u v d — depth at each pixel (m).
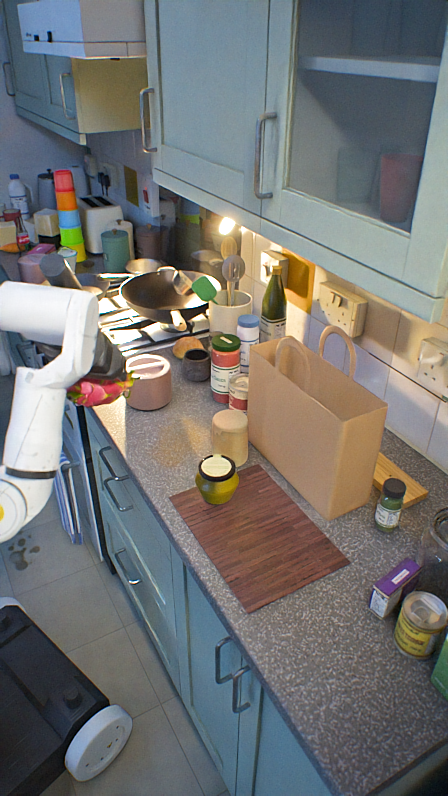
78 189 2.783
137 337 1.772
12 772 1.365
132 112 1.870
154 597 1.485
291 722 0.777
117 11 1.179
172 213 2.094
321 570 0.983
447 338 1.110
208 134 1.117
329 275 1.382
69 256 2.070
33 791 1.406
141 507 1.332
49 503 2.397
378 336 1.286
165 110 1.254
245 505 1.116
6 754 1.401
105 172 2.512
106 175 2.498
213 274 1.934
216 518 1.086
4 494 0.678
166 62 1.188
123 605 1.976
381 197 0.931
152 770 1.528
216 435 1.184
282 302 1.506
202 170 1.163
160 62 1.211
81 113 1.796
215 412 1.389
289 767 0.937
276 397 1.127
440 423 1.188
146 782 1.502
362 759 0.727
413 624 0.810
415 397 1.234
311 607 0.924
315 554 1.013
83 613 1.947
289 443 1.131
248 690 0.993
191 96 1.135
